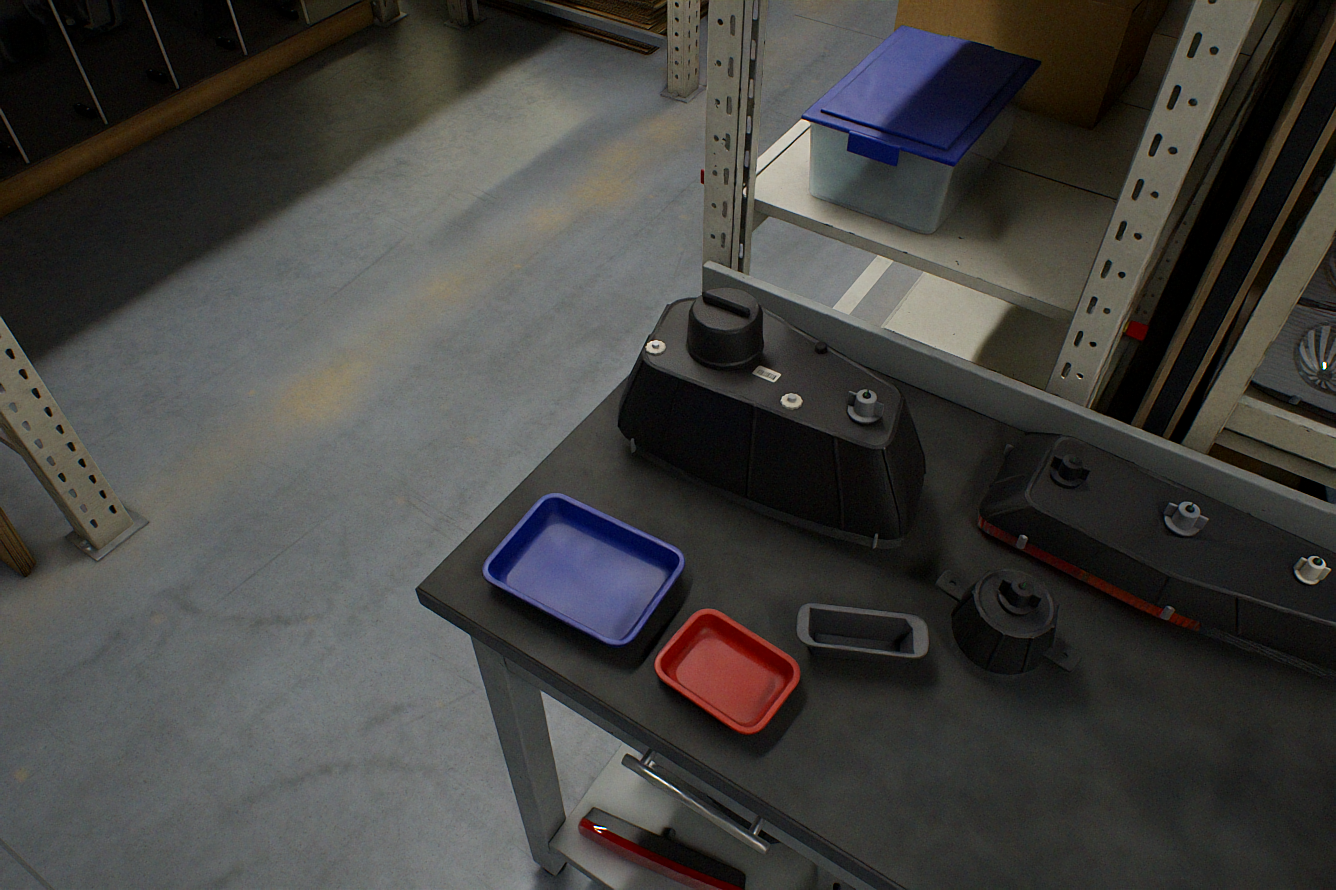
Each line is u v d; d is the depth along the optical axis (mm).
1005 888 856
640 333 2642
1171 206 1019
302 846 1726
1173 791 914
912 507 1044
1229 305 1028
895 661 995
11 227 2983
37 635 2018
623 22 3673
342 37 3807
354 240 2931
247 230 2967
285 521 2215
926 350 1237
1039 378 2260
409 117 3412
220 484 2289
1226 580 984
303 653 1986
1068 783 920
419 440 2381
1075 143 1465
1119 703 974
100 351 2603
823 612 1009
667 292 2759
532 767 1364
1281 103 3451
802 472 1058
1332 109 867
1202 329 1059
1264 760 934
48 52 3489
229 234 2954
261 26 3620
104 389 2505
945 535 1116
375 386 2508
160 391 2500
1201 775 924
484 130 3352
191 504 2249
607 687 989
